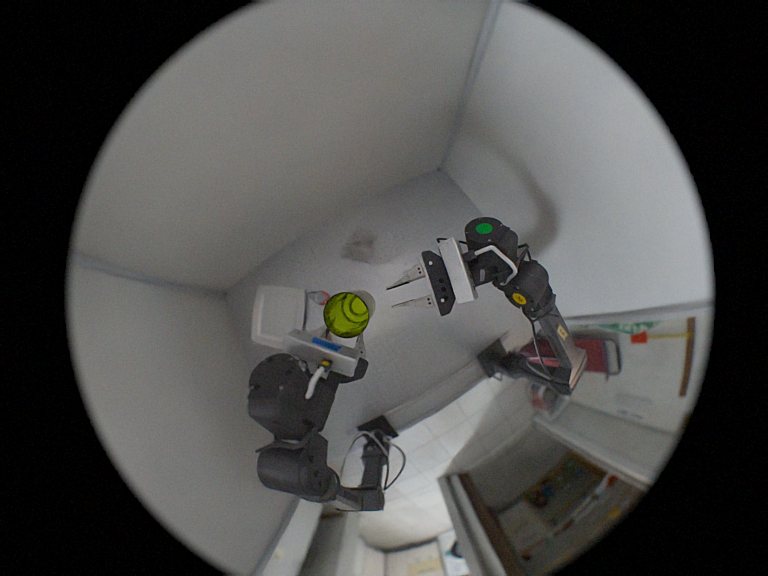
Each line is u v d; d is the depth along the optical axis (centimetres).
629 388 42.7
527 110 26.1
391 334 69.3
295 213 60.4
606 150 14.2
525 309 23.1
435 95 36.2
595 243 32.3
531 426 129.9
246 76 11.0
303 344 18.8
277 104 21.7
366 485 29.5
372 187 71.8
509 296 24.4
